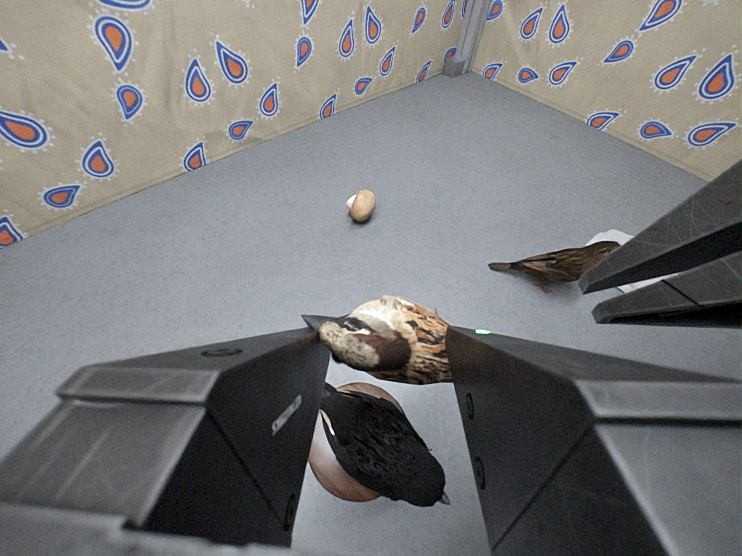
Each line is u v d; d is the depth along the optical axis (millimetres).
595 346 348
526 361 54
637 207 486
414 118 631
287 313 367
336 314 367
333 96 604
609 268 99
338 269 405
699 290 79
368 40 569
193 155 507
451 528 253
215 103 474
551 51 614
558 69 621
